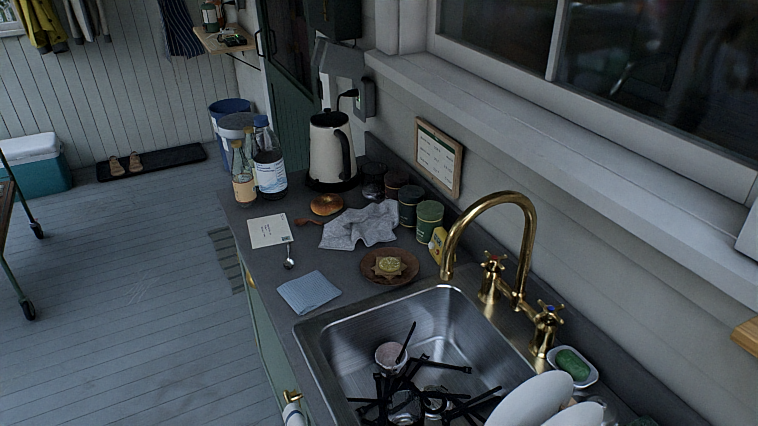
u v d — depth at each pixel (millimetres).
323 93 2035
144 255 2822
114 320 2407
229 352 2233
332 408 951
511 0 3811
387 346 1214
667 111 2506
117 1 3293
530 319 1056
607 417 921
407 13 1415
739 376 759
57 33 3084
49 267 2746
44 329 2366
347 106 1928
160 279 2650
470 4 3672
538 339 1030
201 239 2939
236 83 3892
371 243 1364
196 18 3548
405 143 1572
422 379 1202
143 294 2556
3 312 2463
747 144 2192
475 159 1249
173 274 2682
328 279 1263
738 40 3785
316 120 1535
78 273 2700
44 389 2086
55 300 2529
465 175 1300
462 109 1154
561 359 997
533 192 1072
